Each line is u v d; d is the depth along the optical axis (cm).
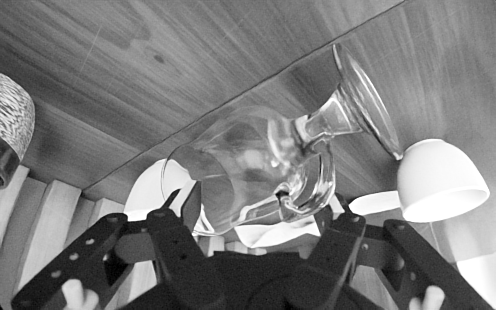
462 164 19.5
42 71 15.5
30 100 17.1
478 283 85.0
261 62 15.8
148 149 23.2
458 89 17.9
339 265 7.9
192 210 13.9
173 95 17.8
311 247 48.3
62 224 25.8
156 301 7.0
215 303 6.1
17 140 15.2
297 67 16.2
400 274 10.9
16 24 12.6
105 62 15.3
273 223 39.2
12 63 14.7
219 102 18.4
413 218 23.3
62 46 14.2
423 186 19.8
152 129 20.6
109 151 22.9
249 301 7.2
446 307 7.1
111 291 9.4
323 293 6.5
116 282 9.8
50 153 22.9
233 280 8.0
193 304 6.0
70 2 12.1
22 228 24.4
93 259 8.4
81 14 12.7
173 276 6.9
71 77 16.0
